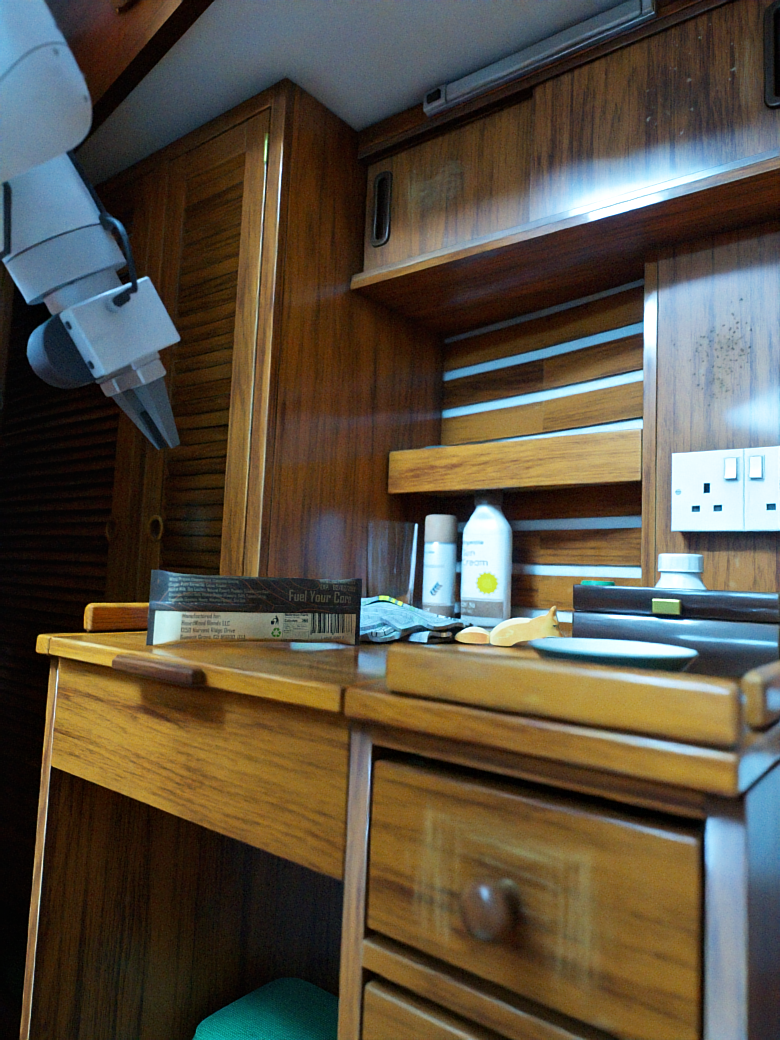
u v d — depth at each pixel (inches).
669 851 12.15
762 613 20.71
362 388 40.75
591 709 12.72
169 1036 28.36
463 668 14.42
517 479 36.91
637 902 12.39
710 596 21.57
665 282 33.12
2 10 14.32
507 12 32.01
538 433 41.56
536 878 13.55
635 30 30.97
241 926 31.31
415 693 15.20
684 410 32.04
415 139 38.91
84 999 25.64
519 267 36.22
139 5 35.31
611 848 12.75
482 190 36.10
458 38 33.68
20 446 51.82
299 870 34.14
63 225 18.77
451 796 14.86
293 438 36.37
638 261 35.00
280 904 33.14
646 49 30.75
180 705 20.66
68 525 46.49
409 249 38.70
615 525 37.20
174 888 28.68
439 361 47.02
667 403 32.54
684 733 11.73
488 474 38.00
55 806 24.96
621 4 30.75
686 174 29.18
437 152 38.13
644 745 12.11
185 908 29.07
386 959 15.47
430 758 17.35
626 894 12.51
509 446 37.38
